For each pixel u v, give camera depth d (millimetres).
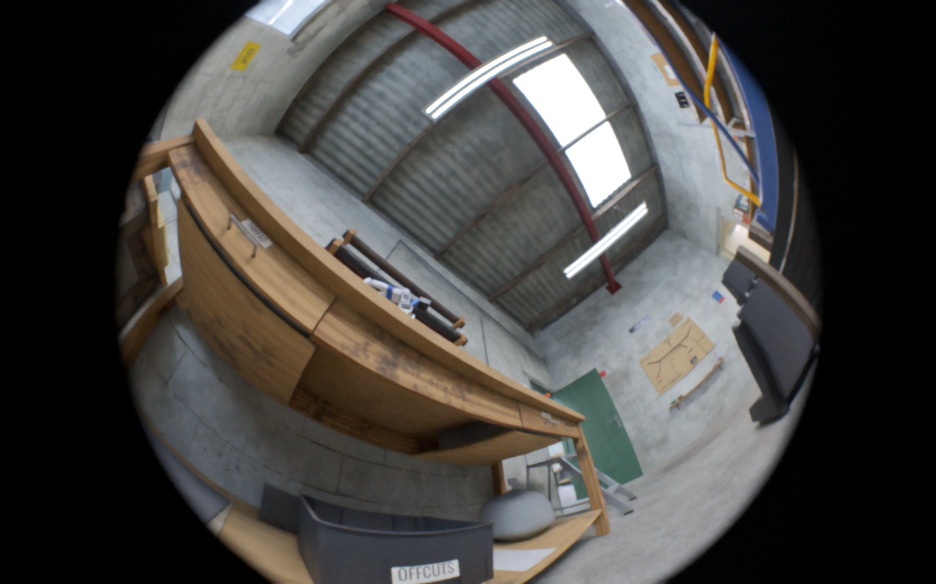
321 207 1575
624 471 1403
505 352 2840
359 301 404
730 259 1527
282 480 302
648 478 917
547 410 802
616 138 2145
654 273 3147
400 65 1346
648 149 2225
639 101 1491
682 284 2487
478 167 2418
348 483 516
